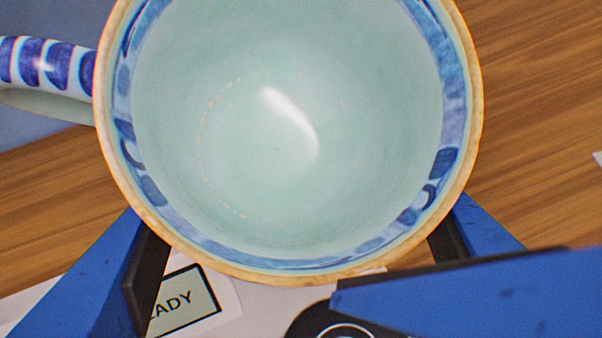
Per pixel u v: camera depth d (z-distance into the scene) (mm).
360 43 137
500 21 521
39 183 469
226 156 158
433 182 107
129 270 97
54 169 477
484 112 459
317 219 152
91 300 86
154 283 108
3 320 303
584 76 470
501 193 412
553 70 478
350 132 160
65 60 101
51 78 100
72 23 429
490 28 517
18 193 466
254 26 141
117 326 91
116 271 93
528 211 401
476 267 51
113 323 90
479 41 509
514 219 398
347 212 145
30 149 494
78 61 102
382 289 61
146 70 113
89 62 103
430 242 118
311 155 162
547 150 430
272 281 94
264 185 159
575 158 423
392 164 135
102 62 98
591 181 409
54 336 79
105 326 86
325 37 144
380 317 60
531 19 518
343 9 129
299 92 163
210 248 98
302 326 332
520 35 507
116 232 104
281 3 132
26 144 498
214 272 326
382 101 143
